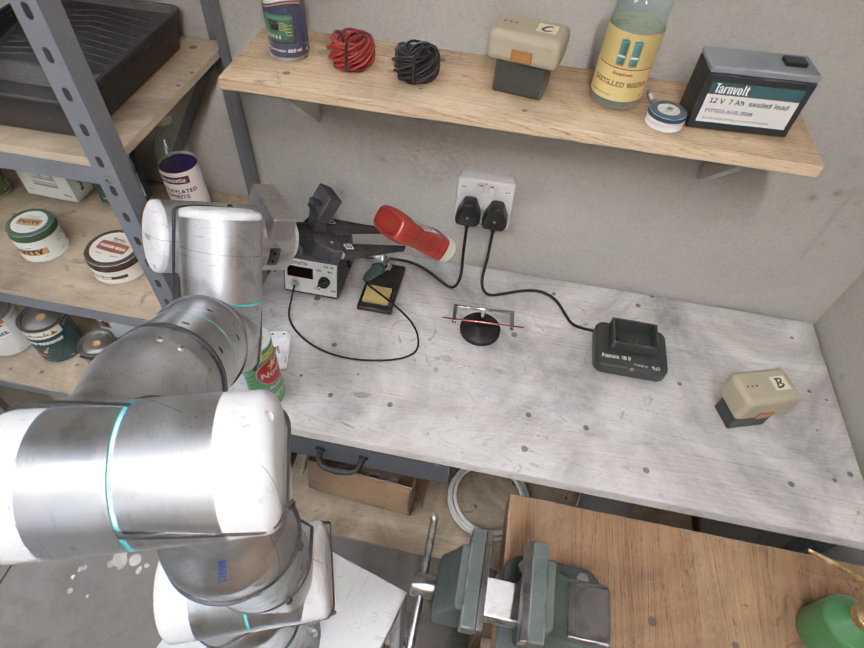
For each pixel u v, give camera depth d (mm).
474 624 681
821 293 1227
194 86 1131
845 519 987
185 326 500
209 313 567
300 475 1684
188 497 330
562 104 866
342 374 1130
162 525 333
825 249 1139
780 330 1261
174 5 966
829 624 773
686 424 1094
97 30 940
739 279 1241
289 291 1265
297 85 864
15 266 1138
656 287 1306
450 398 1106
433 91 872
